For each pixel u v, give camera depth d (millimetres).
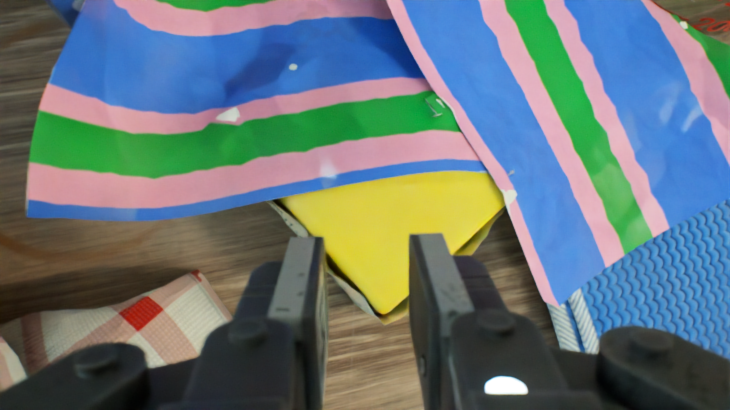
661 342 72
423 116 190
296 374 80
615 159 217
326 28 204
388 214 184
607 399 72
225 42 204
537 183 200
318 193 184
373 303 181
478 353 74
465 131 191
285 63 199
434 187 187
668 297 222
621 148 218
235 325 79
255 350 76
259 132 190
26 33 211
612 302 219
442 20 202
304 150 186
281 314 87
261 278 109
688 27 221
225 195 185
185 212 184
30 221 202
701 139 218
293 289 95
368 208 183
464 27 205
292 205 183
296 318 86
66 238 203
